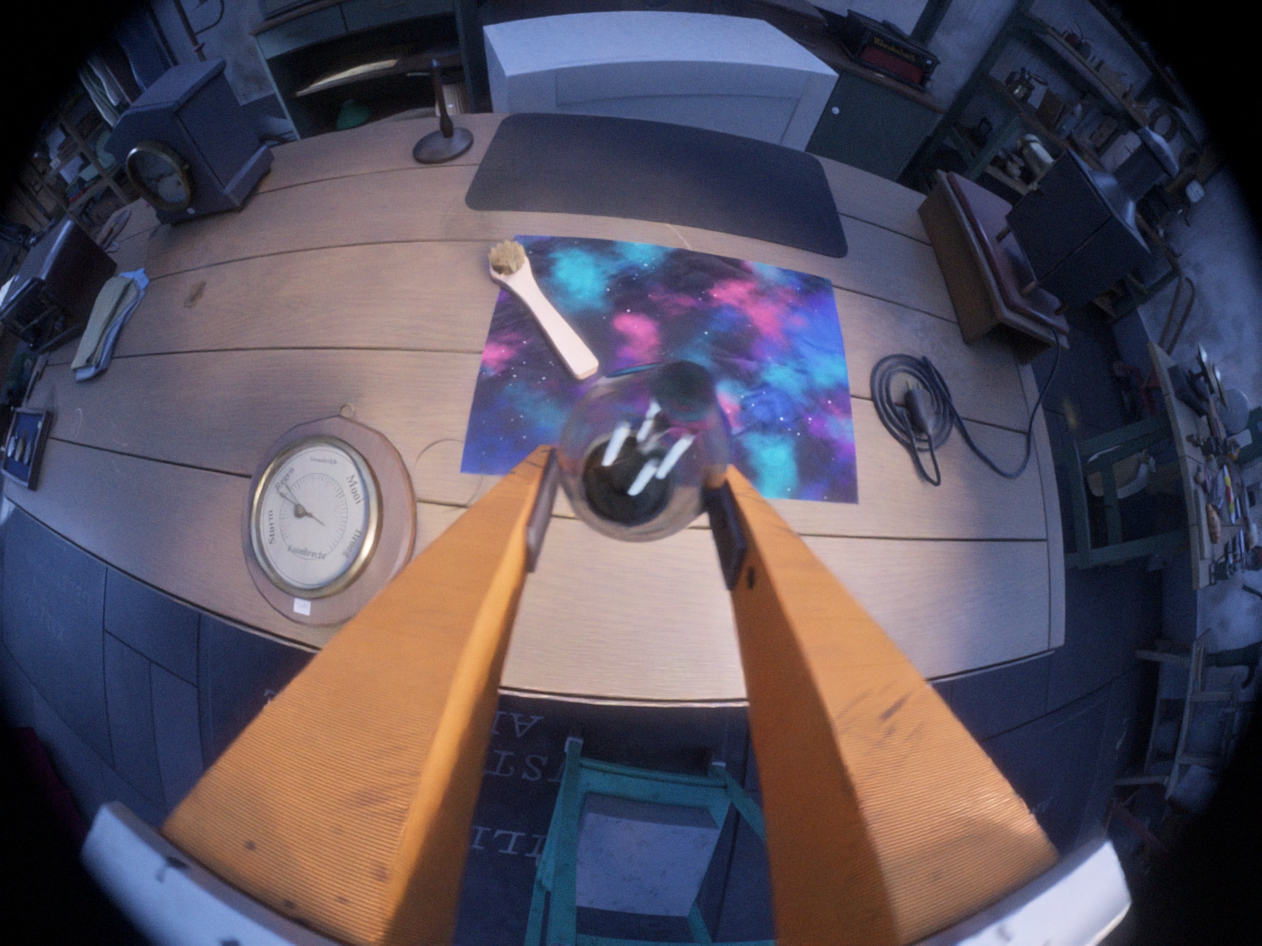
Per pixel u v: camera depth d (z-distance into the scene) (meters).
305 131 1.308
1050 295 0.406
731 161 0.529
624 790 0.764
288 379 0.389
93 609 0.823
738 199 0.504
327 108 1.380
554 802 0.923
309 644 0.323
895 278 0.499
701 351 0.432
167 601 0.917
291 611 0.312
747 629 0.071
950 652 0.367
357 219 0.456
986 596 0.388
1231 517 0.465
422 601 0.050
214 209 0.428
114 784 0.603
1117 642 1.150
